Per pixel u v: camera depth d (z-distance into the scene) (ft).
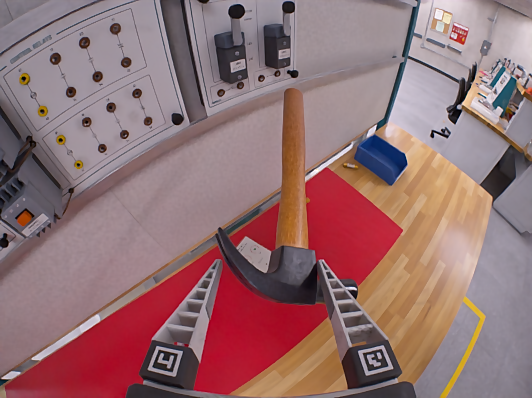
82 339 1.086
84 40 0.392
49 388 0.671
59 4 0.254
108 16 0.400
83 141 0.597
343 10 1.133
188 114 0.996
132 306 1.372
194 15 0.605
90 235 0.923
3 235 0.415
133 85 0.631
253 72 0.977
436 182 2.194
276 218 1.941
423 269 1.554
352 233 1.825
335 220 1.915
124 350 1.120
